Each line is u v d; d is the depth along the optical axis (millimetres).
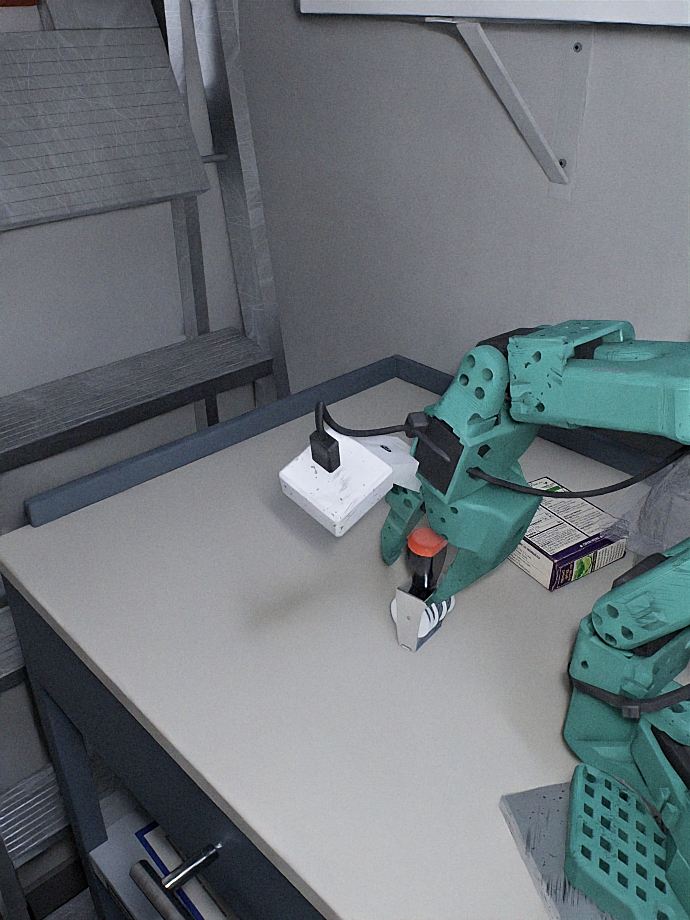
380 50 758
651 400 273
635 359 312
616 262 659
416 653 479
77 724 568
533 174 686
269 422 719
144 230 905
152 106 768
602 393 289
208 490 636
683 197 599
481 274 766
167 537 580
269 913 411
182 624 499
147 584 533
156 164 767
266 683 457
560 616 509
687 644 341
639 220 631
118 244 888
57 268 848
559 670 468
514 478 395
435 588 463
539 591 531
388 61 756
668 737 337
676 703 335
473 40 528
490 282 761
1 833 853
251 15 867
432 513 393
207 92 814
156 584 533
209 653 477
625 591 303
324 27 798
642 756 345
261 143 930
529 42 645
